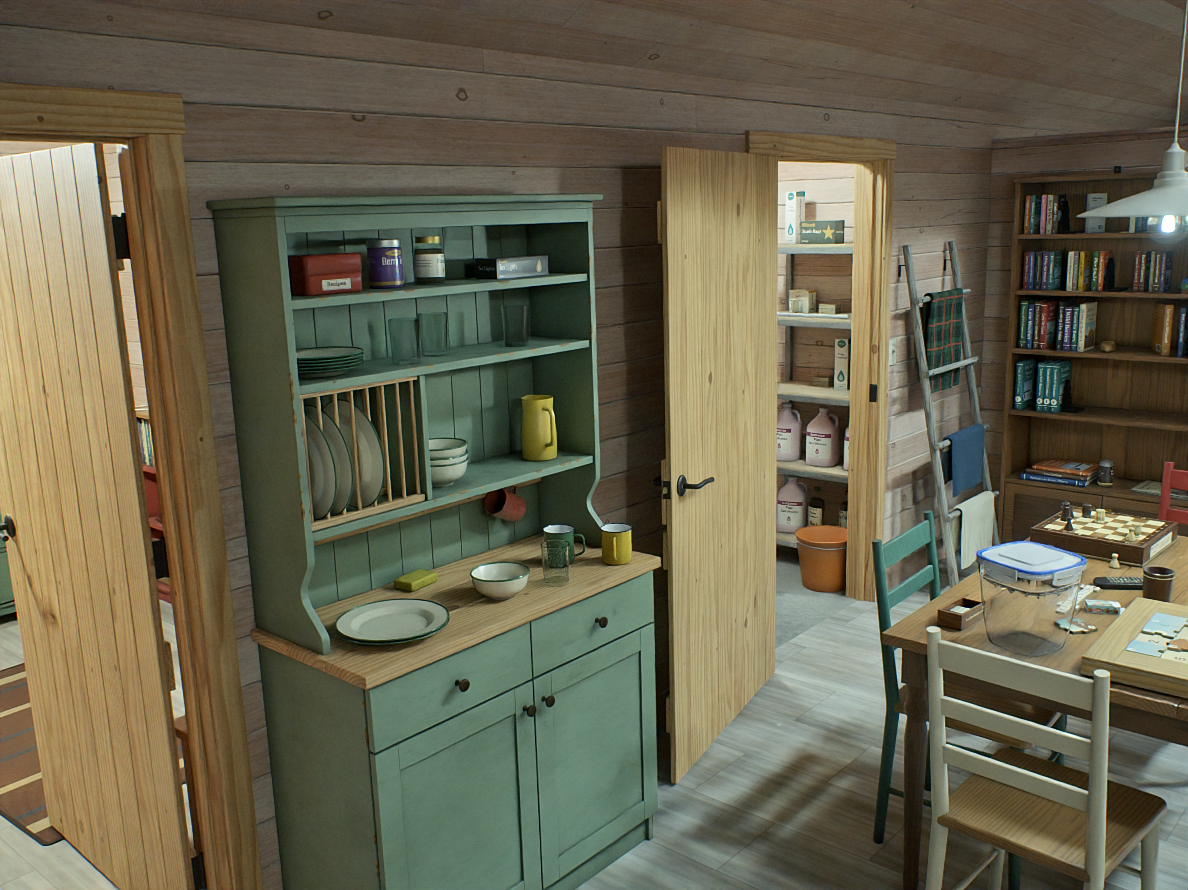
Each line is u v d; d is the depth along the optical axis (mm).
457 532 2979
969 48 4377
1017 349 5185
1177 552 3273
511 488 3095
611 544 2900
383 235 2673
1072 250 5233
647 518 3641
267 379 2315
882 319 4715
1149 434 5154
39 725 3221
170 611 5169
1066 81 5395
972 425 5091
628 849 3105
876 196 4624
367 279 2652
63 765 3133
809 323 5223
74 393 2578
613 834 2987
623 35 3098
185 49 2254
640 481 3588
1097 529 3317
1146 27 5103
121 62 2159
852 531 5000
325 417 2379
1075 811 2438
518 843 2703
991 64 4676
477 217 2589
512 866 2696
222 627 2464
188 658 2482
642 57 3273
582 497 3085
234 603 2497
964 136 5152
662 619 3776
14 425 2906
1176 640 2506
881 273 4678
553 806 2777
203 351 2348
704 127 3618
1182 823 3162
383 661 2328
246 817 2573
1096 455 5333
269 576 2460
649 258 3483
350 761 2374
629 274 3417
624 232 3375
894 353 4861
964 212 5256
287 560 2395
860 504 4934
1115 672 2398
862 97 4383
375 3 2479
